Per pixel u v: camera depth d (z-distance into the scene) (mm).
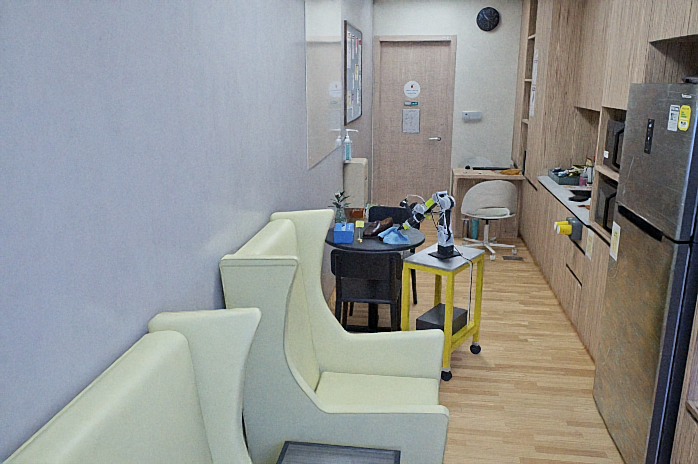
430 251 3631
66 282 1165
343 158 4881
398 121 7459
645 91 2590
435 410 2043
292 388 2093
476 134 7291
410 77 7301
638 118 2666
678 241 2271
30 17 1033
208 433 1530
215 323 1480
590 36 4785
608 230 3308
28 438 1067
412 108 7393
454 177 6372
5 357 1001
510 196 5712
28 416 1065
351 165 4989
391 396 2487
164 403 1269
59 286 1143
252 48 2326
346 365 2706
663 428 2442
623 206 2908
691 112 2141
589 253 3701
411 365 2667
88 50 1211
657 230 2506
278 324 2021
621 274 2817
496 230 6606
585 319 3741
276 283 1971
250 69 2310
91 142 1234
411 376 2665
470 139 7316
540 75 5555
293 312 2330
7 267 998
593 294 3586
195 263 1822
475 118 7209
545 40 5373
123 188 1372
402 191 7681
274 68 2666
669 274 2283
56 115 1115
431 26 7044
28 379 1062
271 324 2024
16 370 1029
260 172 2500
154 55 1502
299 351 2367
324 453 2022
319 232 2626
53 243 1119
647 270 2494
